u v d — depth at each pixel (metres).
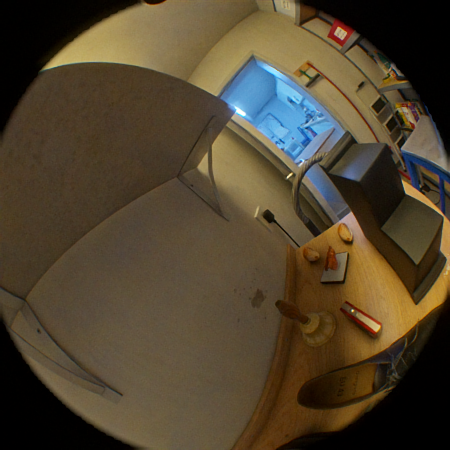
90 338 0.091
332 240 0.349
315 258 0.343
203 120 0.229
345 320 0.168
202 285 0.236
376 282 0.154
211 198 0.392
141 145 0.152
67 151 0.062
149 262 0.205
